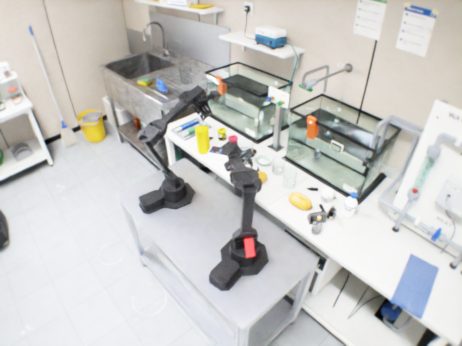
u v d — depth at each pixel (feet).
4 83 8.633
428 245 4.170
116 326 5.714
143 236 7.550
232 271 3.991
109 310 5.980
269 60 6.443
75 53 10.033
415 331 4.939
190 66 8.520
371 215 4.686
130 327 5.712
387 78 4.650
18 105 8.323
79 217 8.024
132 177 9.327
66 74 10.183
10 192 8.795
